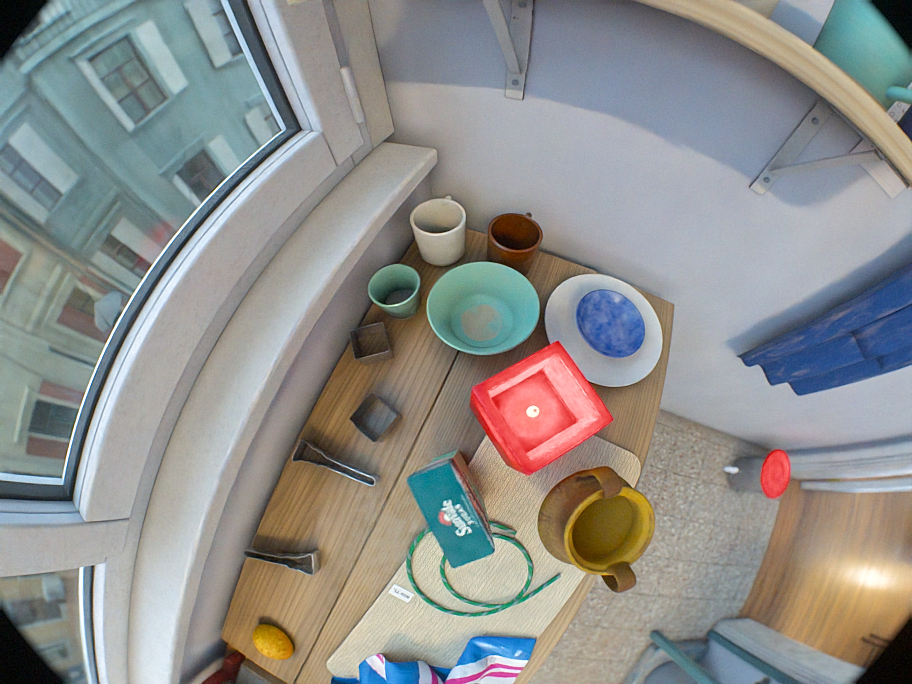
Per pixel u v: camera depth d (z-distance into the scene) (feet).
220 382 0.832
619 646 2.218
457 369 1.405
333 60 0.681
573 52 0.679
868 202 0.399
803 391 1.351
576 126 0.974
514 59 0.721
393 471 1.227
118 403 0.486
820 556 2.011
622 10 0.457
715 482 3.100
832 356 0.949
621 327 1.413
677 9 0.181
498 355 1.426
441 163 1.468
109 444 0.454
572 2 0.497
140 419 0.565
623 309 1.415
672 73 0.582
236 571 0.987
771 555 2.377
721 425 3.180
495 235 1.477
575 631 2.431
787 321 1.202
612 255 1.593
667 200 1.083
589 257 1.703
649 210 1.187
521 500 1.147
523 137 1.133
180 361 0.689
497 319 1.473
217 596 0.826
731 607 2.136
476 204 1.687
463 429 1.296
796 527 2.466
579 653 2.250
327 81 0.724
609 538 0.917
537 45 0.701
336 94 0.797
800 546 2.278
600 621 2.461
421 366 1.415
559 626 0.886
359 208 1.099
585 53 0.664
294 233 1.068
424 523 1.132
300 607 0.927
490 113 1.071
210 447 0.743
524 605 0.939
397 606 0.949
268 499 1.204
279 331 0.898
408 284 1.509
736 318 1.467
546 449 0.826
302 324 0.926
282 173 0.800
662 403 3.385
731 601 2.191
